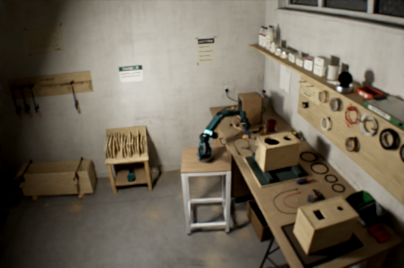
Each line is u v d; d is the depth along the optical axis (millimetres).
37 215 2553
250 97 2514
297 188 1715
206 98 3140
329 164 1935
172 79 3000
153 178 3228
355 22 1506
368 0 1496
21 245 2140
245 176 1904
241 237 2302
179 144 3279
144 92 2996
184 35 2866
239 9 2868
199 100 3133
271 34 2553
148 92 3003
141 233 2394
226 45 2975
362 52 1508
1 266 1873
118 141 2948
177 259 2102
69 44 2691
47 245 2181
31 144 2968
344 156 1758
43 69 2722
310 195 1576
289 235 1339
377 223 1297
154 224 2508
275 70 2843
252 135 2462
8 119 2822
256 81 3175
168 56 2910
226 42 2964
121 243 2270
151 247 2232
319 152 2092
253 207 2532
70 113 2930
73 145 3061
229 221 2302
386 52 1309
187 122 3199
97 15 2649
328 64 1690
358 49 1542
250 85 3178
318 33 1970
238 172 2611
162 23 2787
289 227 1395
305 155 2086
